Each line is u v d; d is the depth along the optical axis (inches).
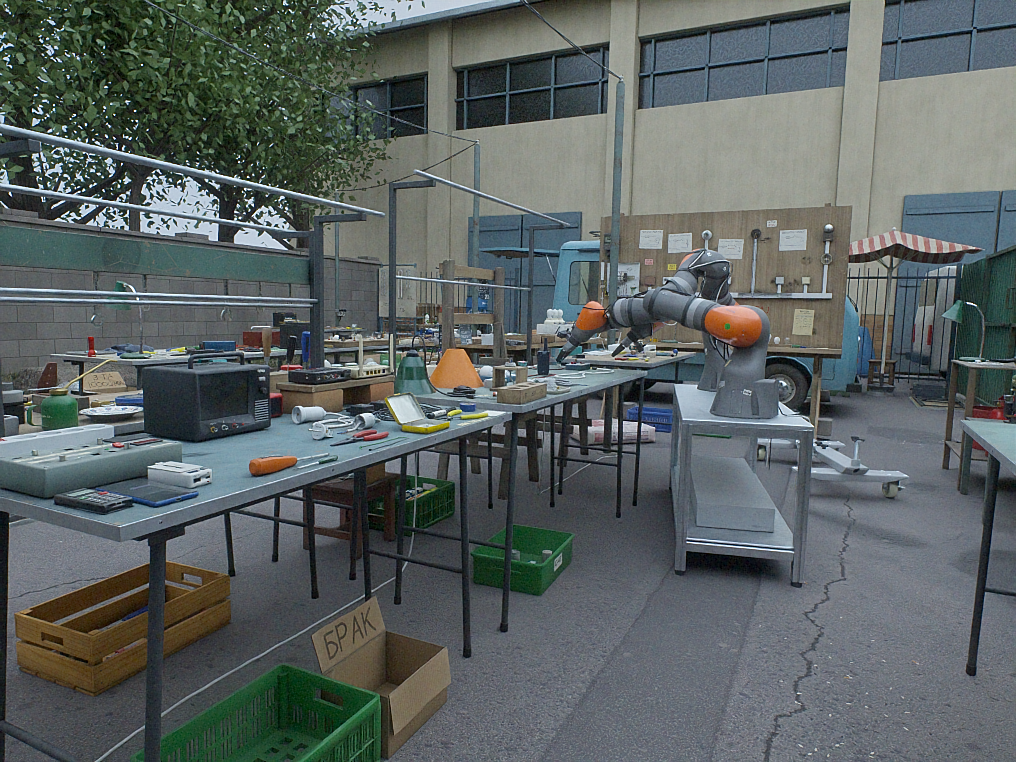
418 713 64.07
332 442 56.50
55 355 143.72
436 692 66.02
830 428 218.84
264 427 61.38
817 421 210.52
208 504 39.01
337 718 60.65
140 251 63.14
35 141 44.18
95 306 61.47
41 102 319.08
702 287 128.24
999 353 282.33
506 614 84.11
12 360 304.37
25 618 71.75
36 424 61.94
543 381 97.86
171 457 45.41
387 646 71.79
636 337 127.30
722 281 129.10
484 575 98.40
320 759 51.59
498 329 133.36
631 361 138.20
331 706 60.85
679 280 126.67
